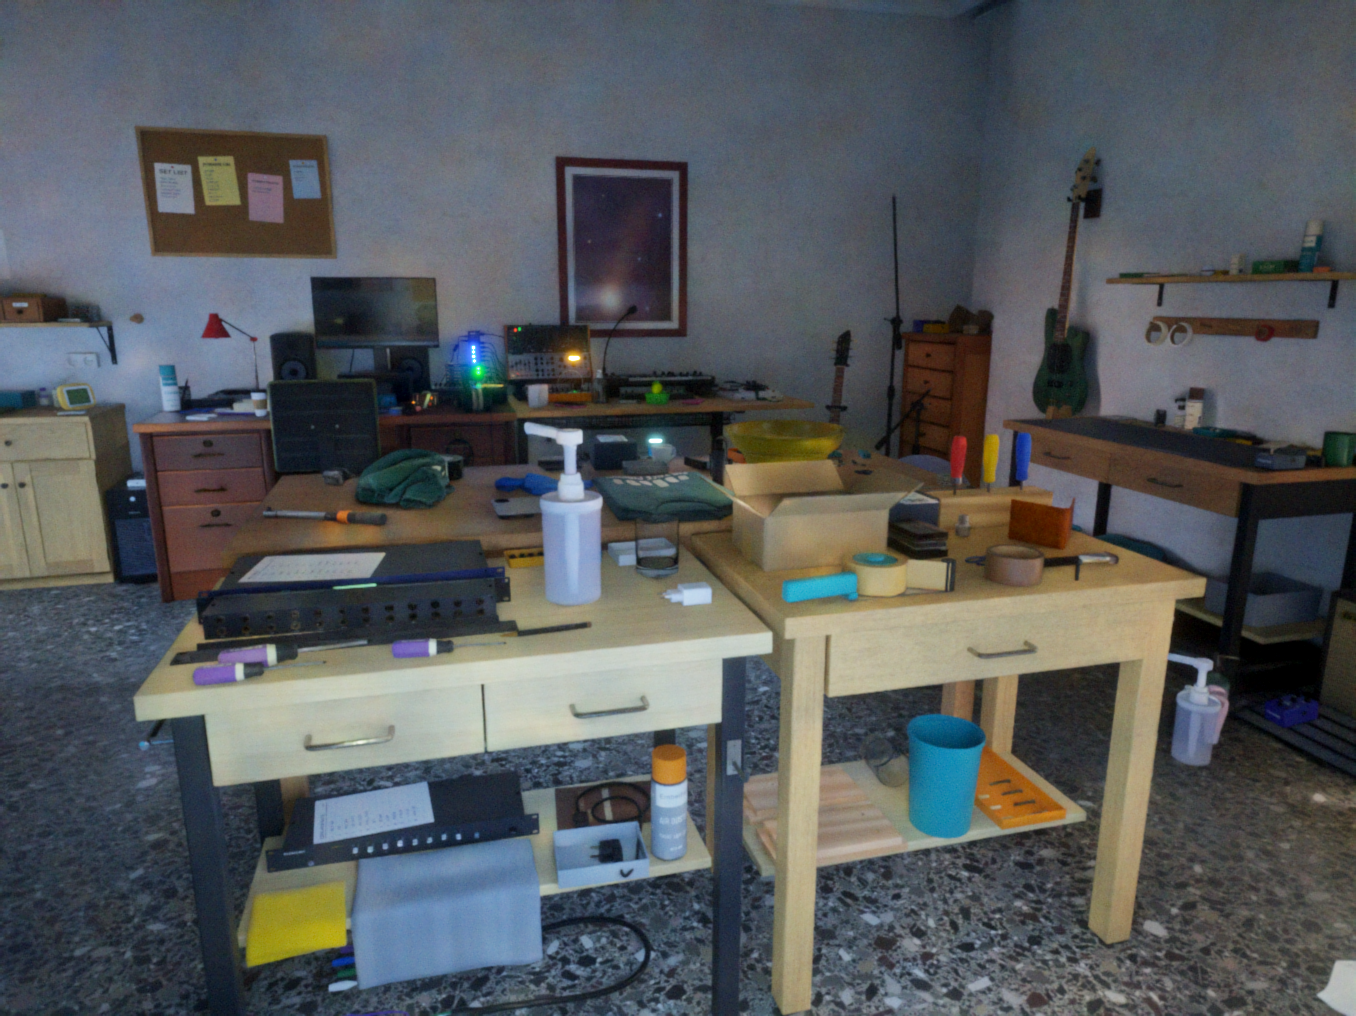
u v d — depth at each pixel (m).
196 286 4.180
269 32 4.034
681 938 1.768
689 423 4.944
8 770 2.394
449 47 4.238
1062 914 1.841
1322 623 2.904
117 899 1.883
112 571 3.957
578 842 1.665
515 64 4.330
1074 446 3.329
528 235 4.520
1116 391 3.839
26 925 1.806
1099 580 1.559
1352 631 2.593
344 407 3.464
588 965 1.697
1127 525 3.823
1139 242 3.670
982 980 1.663
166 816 2.182
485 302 4.537
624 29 4.425
